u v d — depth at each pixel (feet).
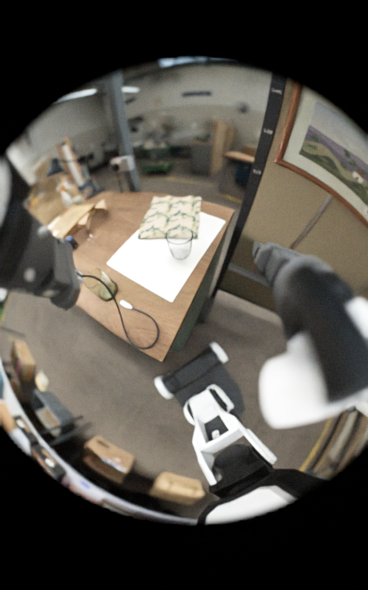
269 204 1.273
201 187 7.799
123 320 1.169
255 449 0.543
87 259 1.471
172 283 1.334
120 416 2.715
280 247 0.602
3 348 2.466
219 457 0.576
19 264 0.174
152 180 8.546
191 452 2.269
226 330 4.018
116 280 1.342
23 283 0.216
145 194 2.130
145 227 1.624
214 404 1.303
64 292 0.469
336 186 0.569
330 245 1.176
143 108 6.237
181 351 3.743
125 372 3.382
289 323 0.343
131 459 1.805
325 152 0.380
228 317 4.189
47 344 3.376
